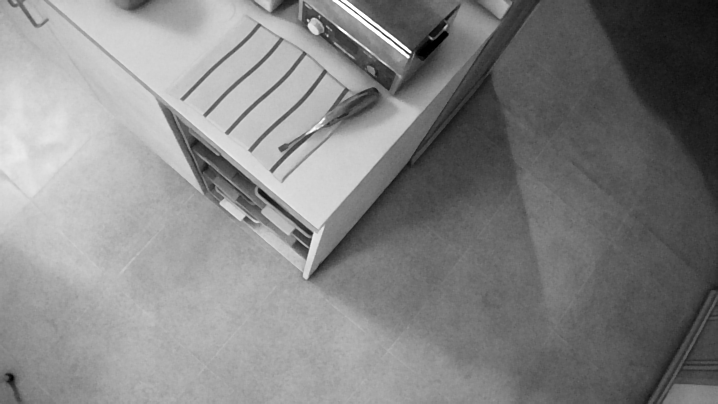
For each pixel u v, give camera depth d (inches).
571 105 79.83
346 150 36.28
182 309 66.61
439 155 75.36
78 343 64.06
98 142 70.57
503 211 74.39
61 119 70.76
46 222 67.20
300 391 65.76
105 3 37.11
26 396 61.65
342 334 68.04
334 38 36.54
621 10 85.77
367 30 33.02
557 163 77.14
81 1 36.96
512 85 79.46
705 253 76.48
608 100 80.89
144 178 70.09
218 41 37.22
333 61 37.80
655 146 79.91
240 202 58.31
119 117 64.67
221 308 67.19
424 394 67.25
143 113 49.46
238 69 36.85
